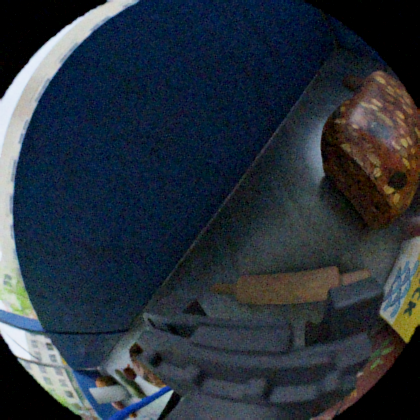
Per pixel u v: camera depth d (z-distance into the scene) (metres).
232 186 0.272
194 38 0.085
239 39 0.100
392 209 0.064
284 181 0.228
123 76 0.086
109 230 0.180
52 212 0.114
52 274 0.143
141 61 0.084
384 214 0.078
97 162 0.126
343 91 0.158
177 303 0.061
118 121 0.115
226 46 0.105
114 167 0.141
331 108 0.182
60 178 0.105
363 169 0.083
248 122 0.203
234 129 0.199
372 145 0.066
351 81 0.126
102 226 0.170
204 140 0.186
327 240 0.170
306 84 0.205
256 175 0.261
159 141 0.154
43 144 0.073
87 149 0.111
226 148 0.213
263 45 0.115
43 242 0.117
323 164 0.161
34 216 0.097
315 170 0.198
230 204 0.281
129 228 0.198
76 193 0.127
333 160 0.126
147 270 0.274
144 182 0.174
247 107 0.185
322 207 0.184
